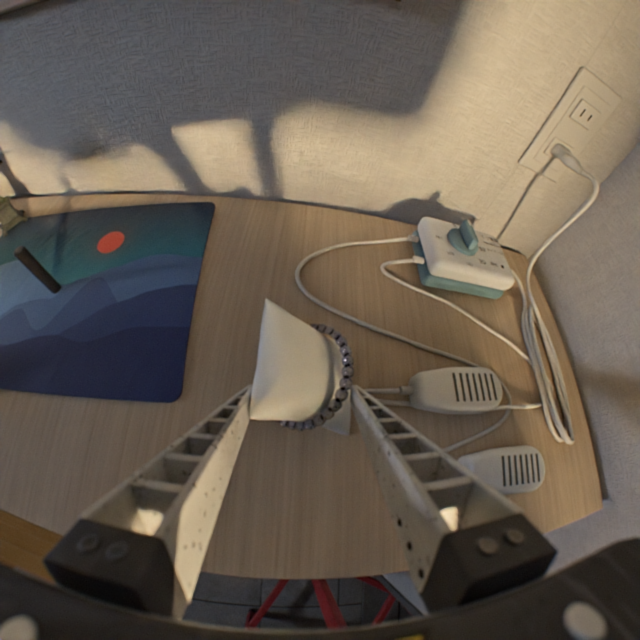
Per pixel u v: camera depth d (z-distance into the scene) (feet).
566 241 0.944
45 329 0.581
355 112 0.705
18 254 0.477
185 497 0.175
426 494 0.185
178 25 0.457
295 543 0.466
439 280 0.828
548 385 0.710
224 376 0.631
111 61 0.503
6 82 0.445
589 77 0.435
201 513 0.198
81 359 0.567
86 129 0.676
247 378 0.638
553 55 0.433
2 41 0.338
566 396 0.732
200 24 0.464
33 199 0.841
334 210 1.007
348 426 0.582
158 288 0.711
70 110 0.601
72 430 0.486
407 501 0.205
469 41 0.470
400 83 0.609
